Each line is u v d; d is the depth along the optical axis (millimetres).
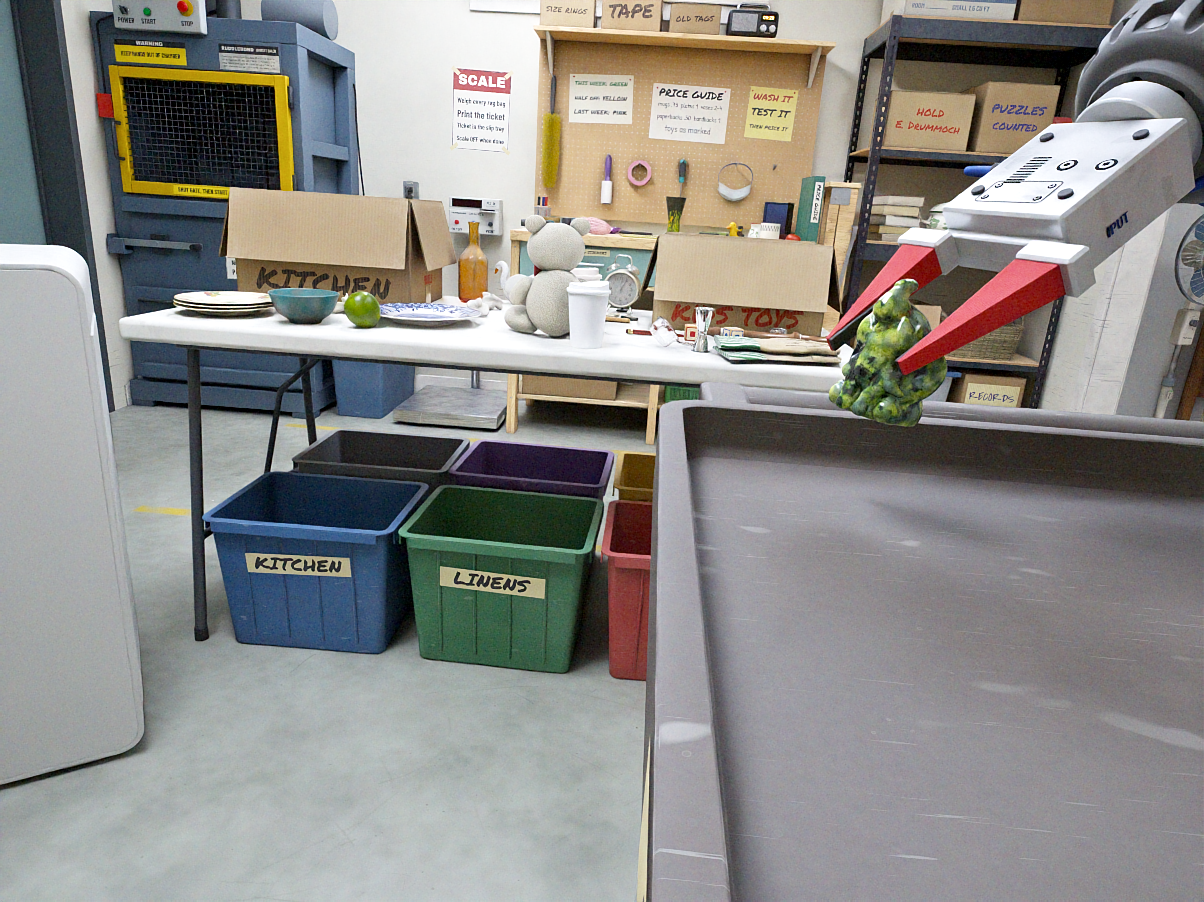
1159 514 381
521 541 1948
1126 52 353
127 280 3450
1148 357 3854
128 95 3281
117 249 3347
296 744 1468
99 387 1216
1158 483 416
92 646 1320
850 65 3561
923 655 241
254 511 1861
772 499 366
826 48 3387
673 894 117
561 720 1587
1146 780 191
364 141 3808
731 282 1774
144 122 3394
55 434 1203
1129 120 346
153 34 3138
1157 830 175
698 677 172
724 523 334
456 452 2198
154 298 3410
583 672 1756
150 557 2155
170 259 3396
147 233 3369
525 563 1646
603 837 1298
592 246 3260
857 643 245
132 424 3307
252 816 1293
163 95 3506
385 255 1782
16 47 2999
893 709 213
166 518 2410
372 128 3787
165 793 1330
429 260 1852
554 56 3599
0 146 2963
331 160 3680
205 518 1656
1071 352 3287
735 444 427
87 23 3147
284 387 1933
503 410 3647
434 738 1509
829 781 183
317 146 3384
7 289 1121
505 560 1648
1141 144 325
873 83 3576
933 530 342
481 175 3817
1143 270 2989
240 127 3739
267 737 1481
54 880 1153
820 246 1750
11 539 1213
